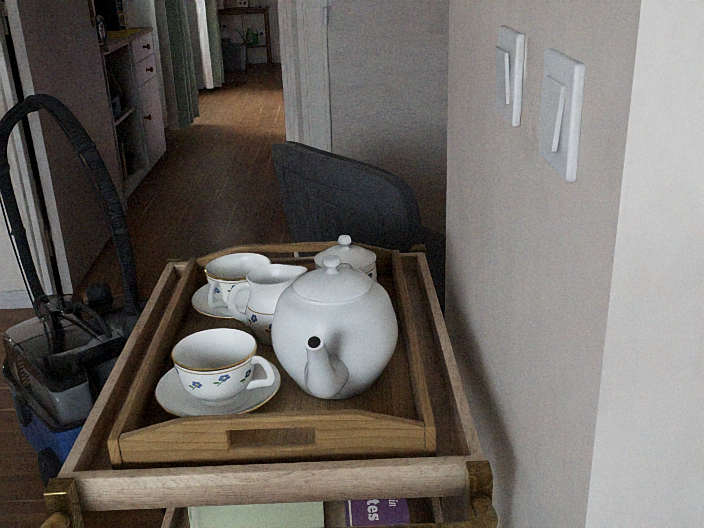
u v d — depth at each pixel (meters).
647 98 0.421
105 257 3.285
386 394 0.836
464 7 0.957
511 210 0.734
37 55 2.682
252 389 0.844
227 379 0.786
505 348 0.788
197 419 0.712
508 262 0.757
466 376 1.062
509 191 0.739
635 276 0.463
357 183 1.521
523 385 0.712
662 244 0.455
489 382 0.887
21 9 2.555
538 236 0.635
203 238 3.457
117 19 4.212
